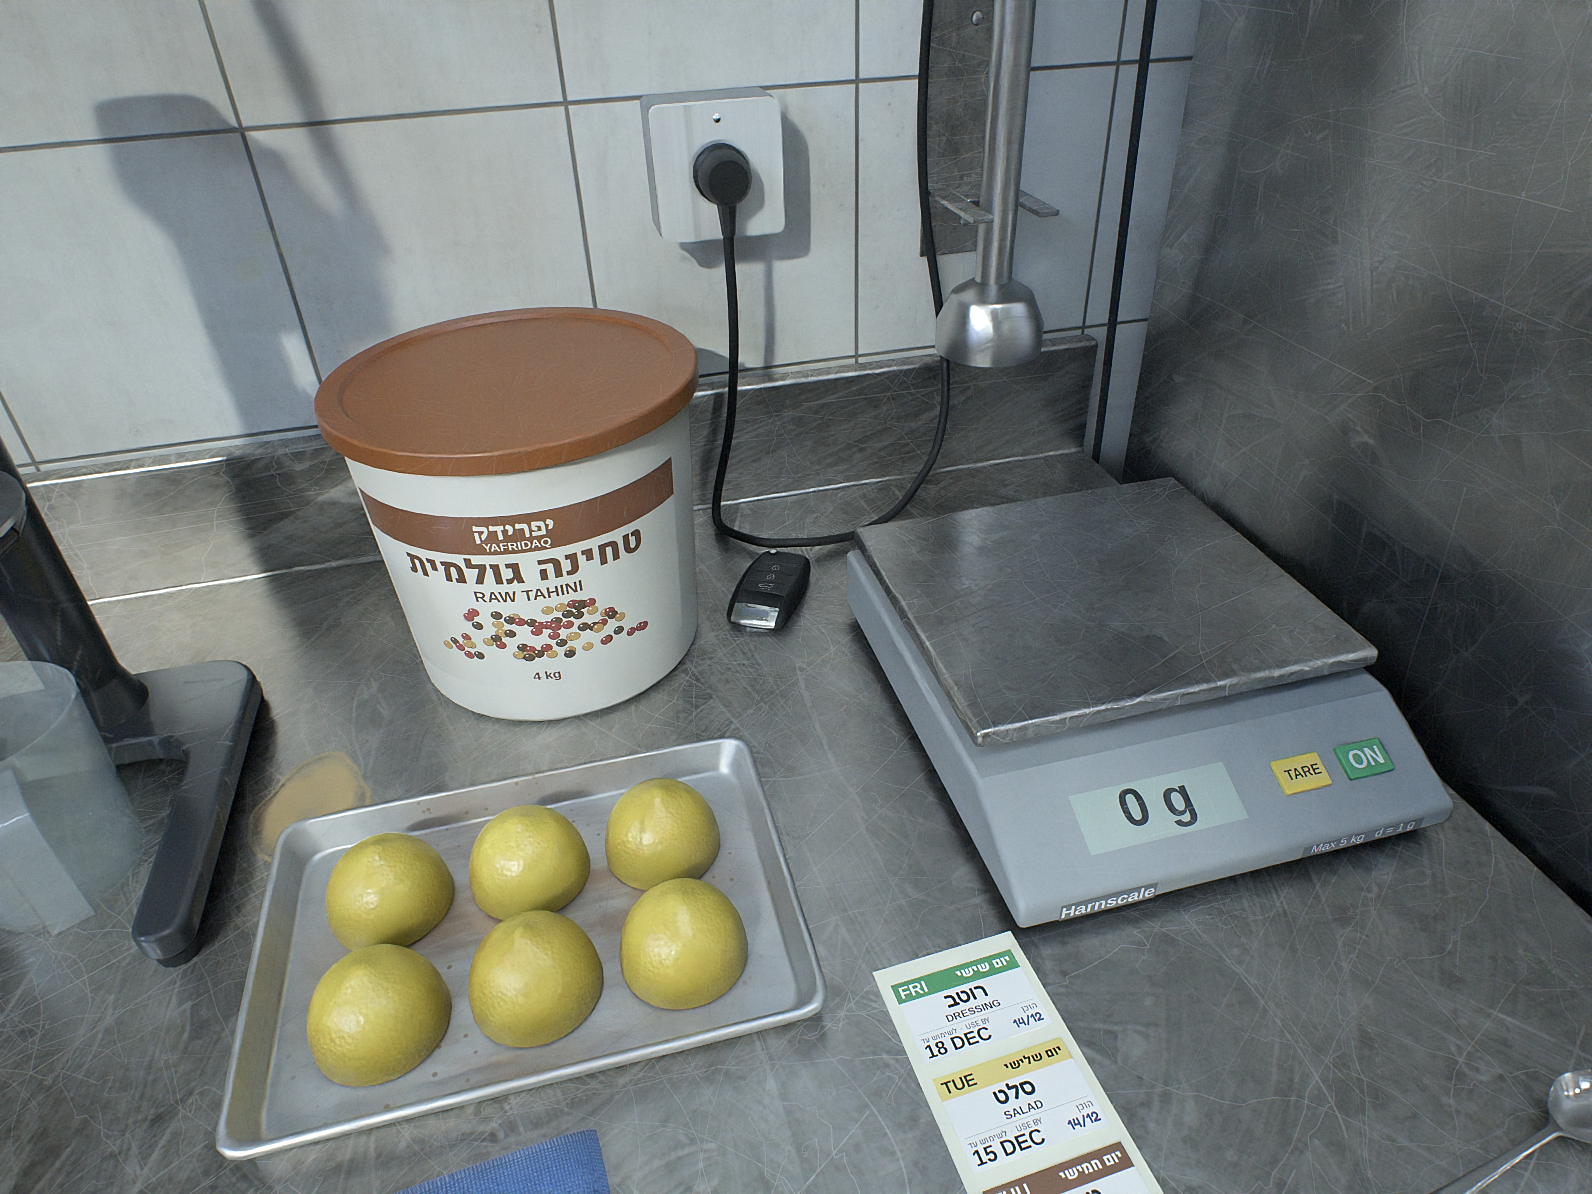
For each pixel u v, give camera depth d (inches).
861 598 25.56
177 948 18.42
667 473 22.47
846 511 31.89
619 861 19.82
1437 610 22.67
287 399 28.36
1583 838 20.03
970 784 19.75
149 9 22.82
